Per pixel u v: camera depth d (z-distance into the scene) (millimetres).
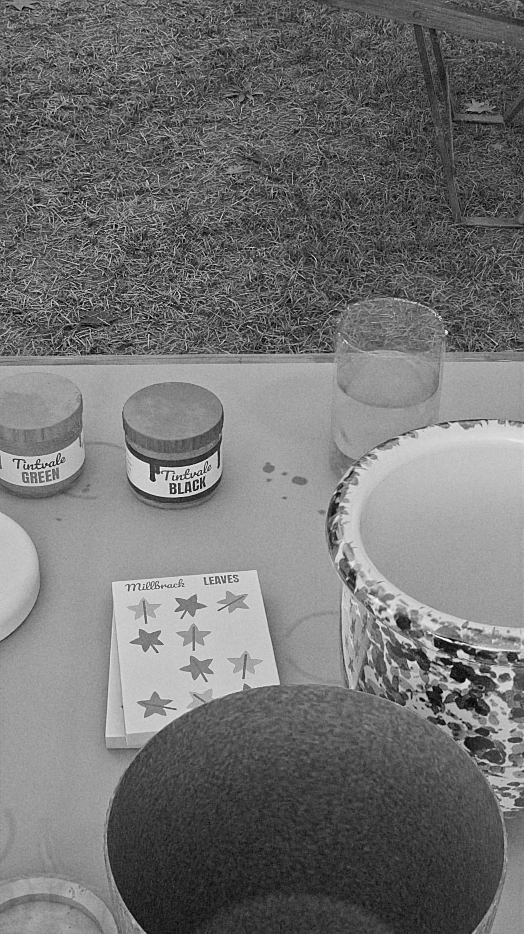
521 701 803
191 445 1112
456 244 2953
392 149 3279
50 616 1056
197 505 1153
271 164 3214
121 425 1232
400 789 810
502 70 3586
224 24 3812
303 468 1191
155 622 1018
